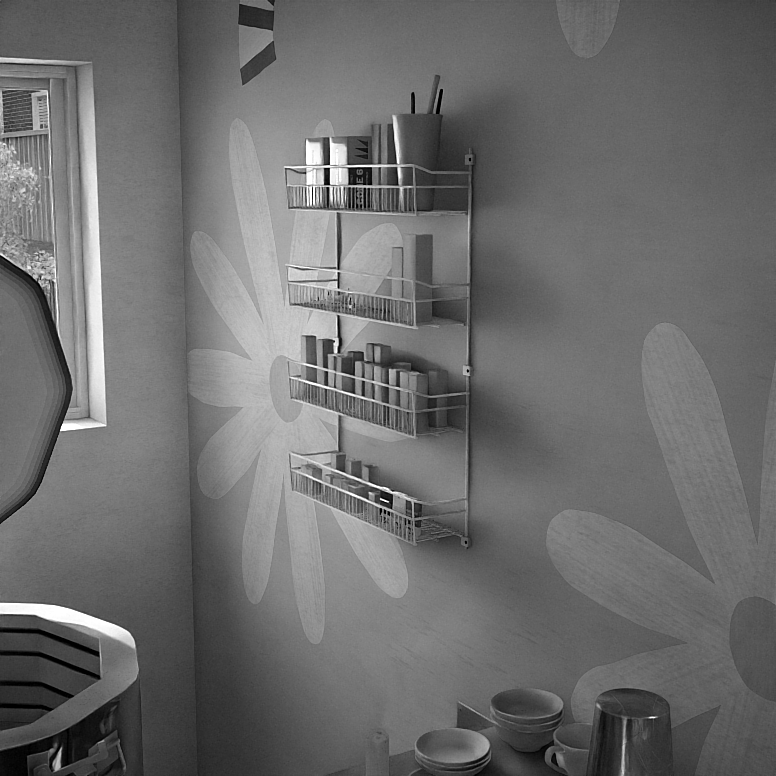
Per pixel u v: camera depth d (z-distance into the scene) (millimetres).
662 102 1779
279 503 2922
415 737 2503
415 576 2448
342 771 1950
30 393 2456
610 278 1903
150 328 3247
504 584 2203
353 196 2376
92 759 1923
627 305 1877
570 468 2022
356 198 2381
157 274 3236
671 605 1854
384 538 2534
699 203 1737
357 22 2446
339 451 2653
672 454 1824
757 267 1661
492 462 2200
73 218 3225
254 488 3029
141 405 3264
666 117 1775
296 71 2670
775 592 1684
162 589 3371
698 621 1810
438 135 2177
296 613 2900
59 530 3193
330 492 2495
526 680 2174
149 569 3342
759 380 1675
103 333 3181
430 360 2336
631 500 1908
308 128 2648
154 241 3219
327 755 2832
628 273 1869
